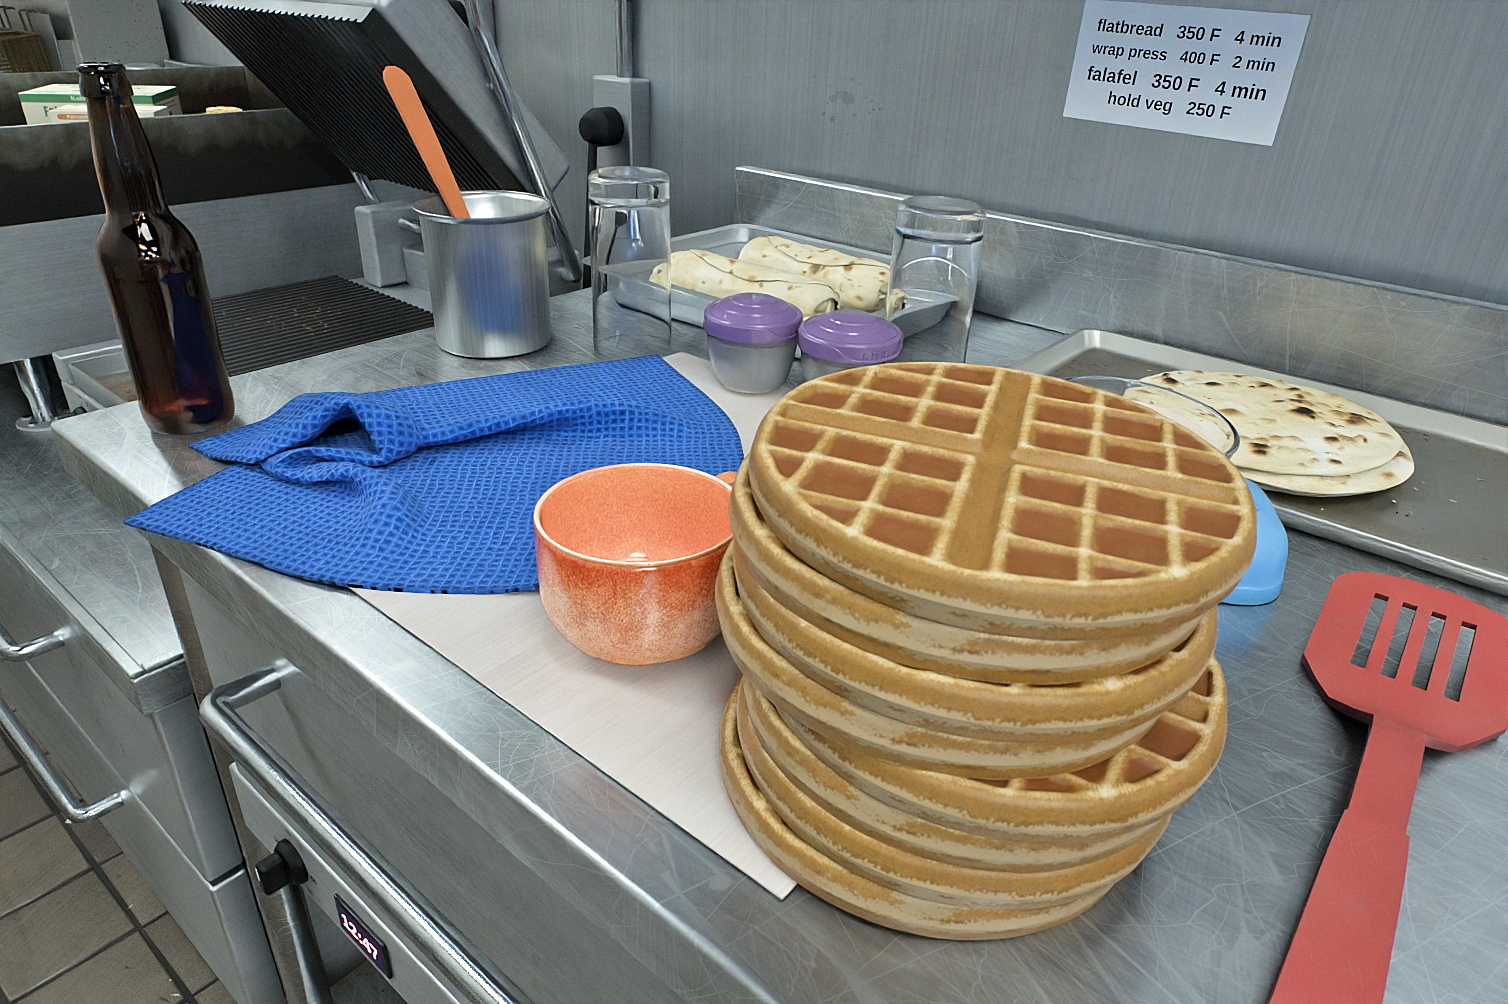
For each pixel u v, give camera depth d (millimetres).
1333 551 594
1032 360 831
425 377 788
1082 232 906
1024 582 273
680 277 945
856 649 301
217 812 933
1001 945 340
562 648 476
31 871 1423
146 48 2012
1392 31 744
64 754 1308
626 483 504
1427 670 491
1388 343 777
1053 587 272
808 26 1070
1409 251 785
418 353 836
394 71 831
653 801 390
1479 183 742
